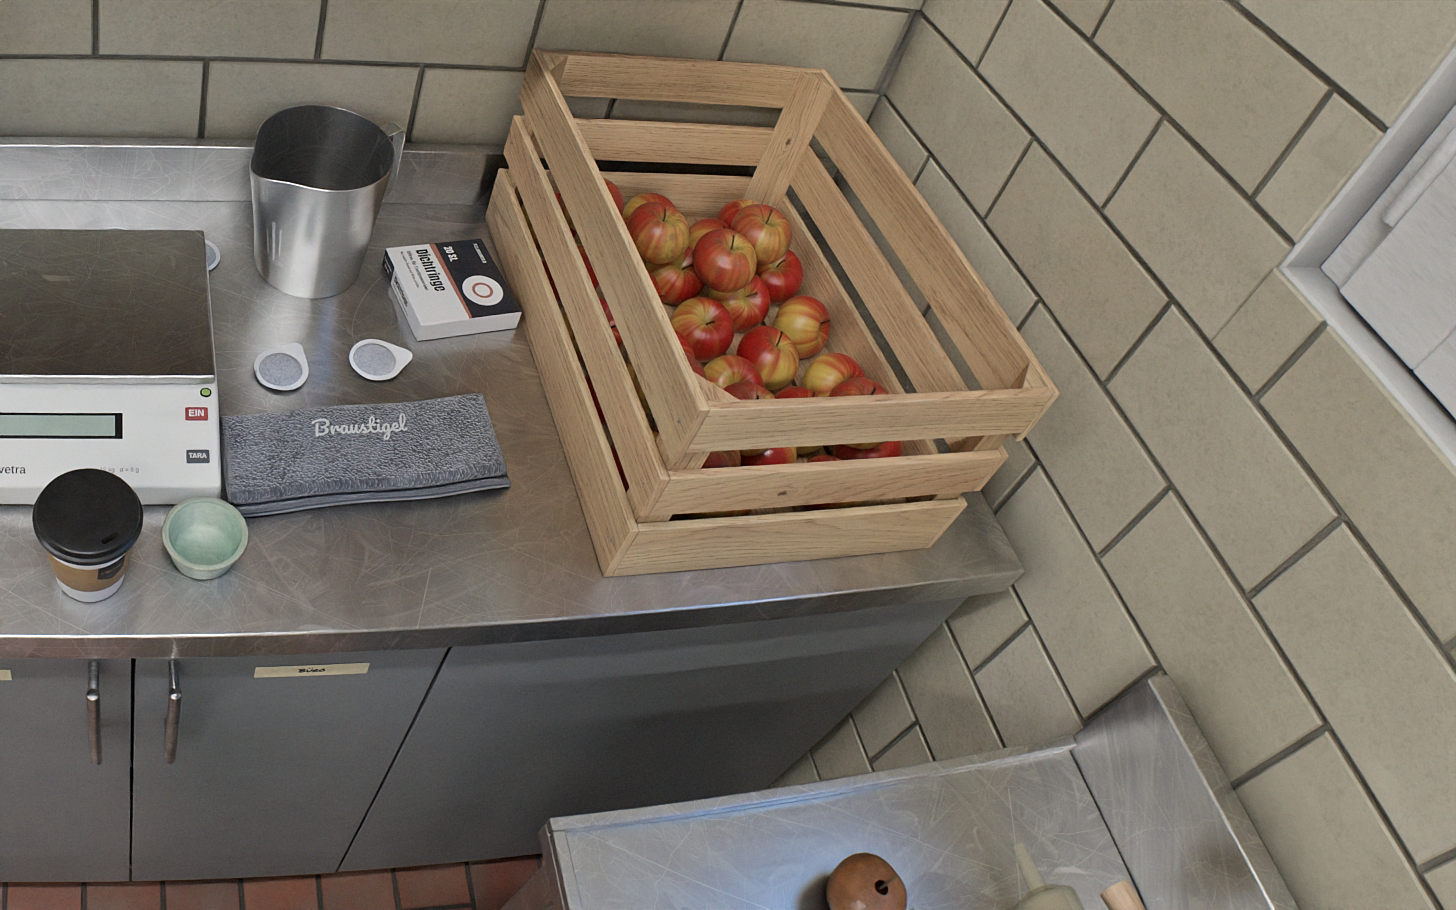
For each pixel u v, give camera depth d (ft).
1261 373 2.466
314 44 3.969
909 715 3.894
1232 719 2.467
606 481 3.207
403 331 3.905
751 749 4.293
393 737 3.797
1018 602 3.373
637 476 3.002
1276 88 2.411
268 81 4.070
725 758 4.331
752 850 2.726
